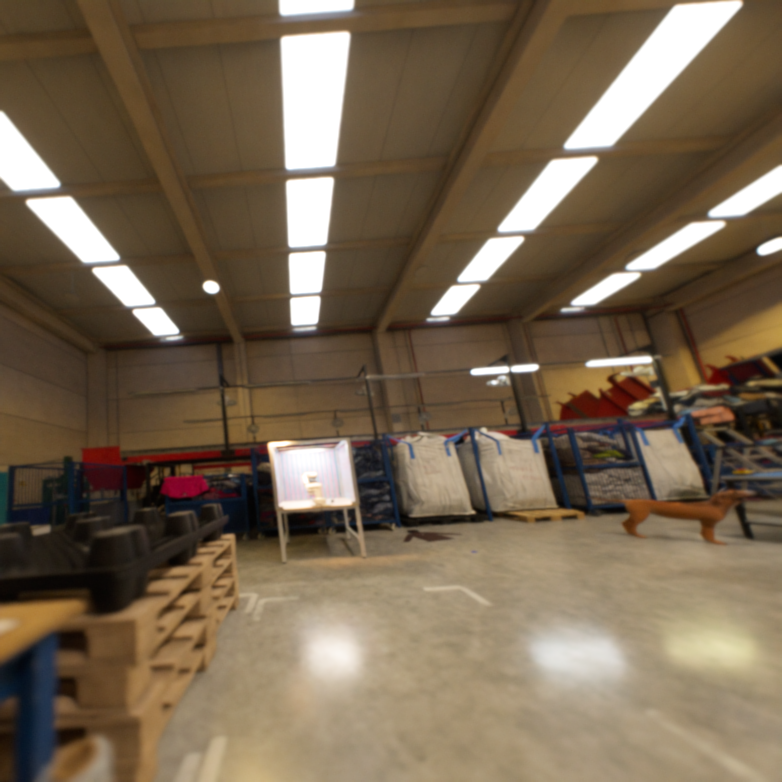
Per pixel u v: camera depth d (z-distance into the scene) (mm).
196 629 1025
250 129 4785
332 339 11097
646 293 10386
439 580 1853
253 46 3879
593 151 5345
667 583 1584
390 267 8200
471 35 3914
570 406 8890
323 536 3525
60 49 3688
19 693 473
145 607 757
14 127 4552
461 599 1561
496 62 4026
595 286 9759
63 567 769
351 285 8856
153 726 695
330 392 10758
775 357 6191
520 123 4960
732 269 8838
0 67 3912
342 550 2785
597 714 798
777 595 1375
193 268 7733
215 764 730
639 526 2932
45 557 912
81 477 5062
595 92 4611
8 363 7568
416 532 3329
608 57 4220
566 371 10726
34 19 3539
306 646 1220
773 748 676
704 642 1070
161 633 843
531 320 11039
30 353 8264
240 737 803
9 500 3717
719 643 1059
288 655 1166
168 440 10573
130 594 765
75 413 9713
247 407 10202
